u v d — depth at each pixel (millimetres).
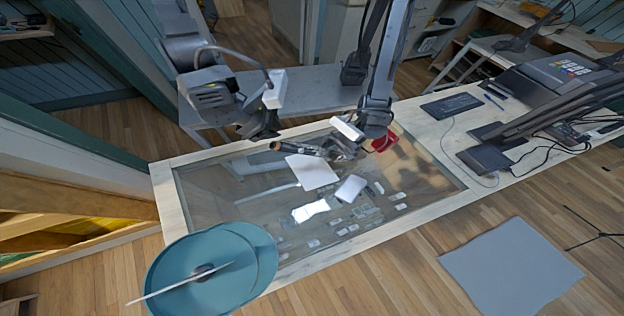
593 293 1314
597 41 1502
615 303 1290
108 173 590
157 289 314
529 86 869
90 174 527
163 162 642
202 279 308
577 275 1359
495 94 929
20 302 1090
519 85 896
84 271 1213
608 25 1531
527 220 1563
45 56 1466
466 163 700
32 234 646
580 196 1710
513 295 1275
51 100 1766
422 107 846
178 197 583
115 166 634
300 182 632
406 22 472
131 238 1260
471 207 1594
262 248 468
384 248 1388
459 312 1214
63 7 877
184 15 270
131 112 1919
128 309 1130
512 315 1214
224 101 272
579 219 1595
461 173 687
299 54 2377
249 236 481
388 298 1231
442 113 820
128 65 1203
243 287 322
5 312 1016
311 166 667
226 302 311
